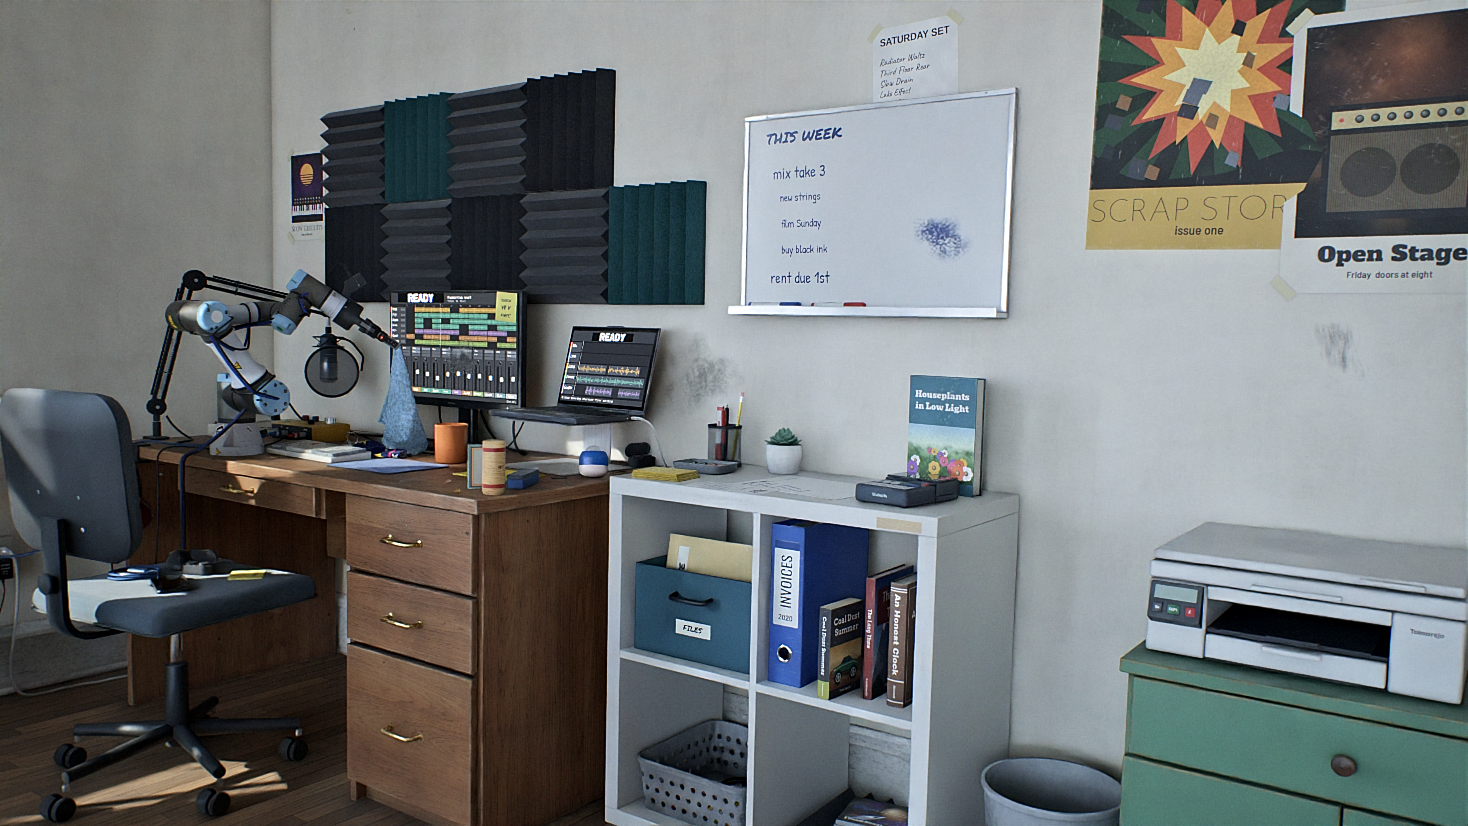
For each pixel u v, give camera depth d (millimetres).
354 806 2499
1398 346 1884
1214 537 1853
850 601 2159
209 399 3635
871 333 2467
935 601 1964
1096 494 2195
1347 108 1908
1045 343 2239
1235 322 2030
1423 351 1863
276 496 2613
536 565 2357
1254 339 2013
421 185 3263
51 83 3189
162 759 2739
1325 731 1556
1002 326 2289
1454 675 1513
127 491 2283
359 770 2480
